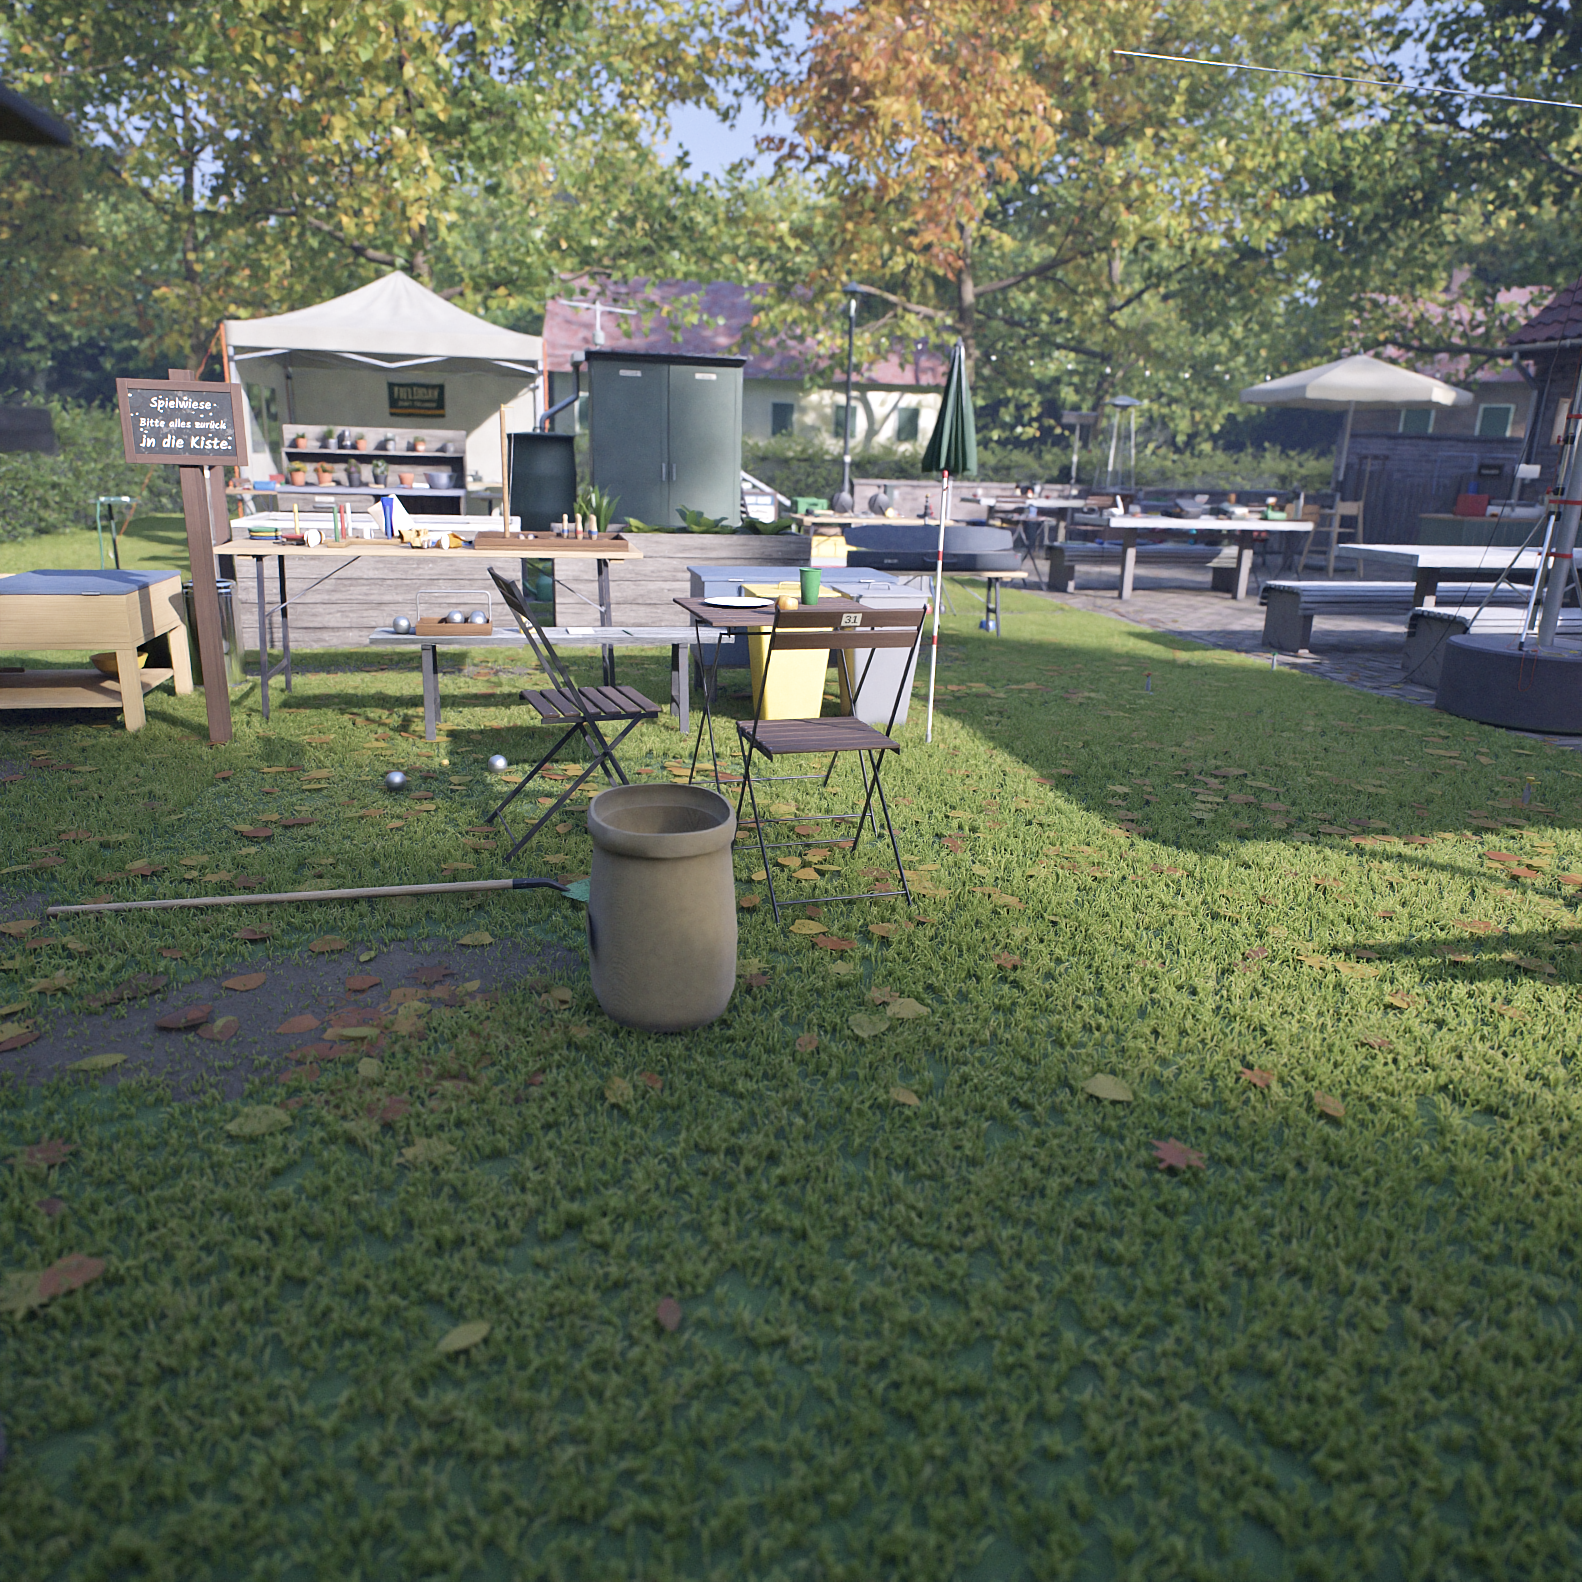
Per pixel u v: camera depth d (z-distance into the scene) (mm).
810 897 3221
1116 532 16886
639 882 2344
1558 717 5631
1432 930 3086
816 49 19832
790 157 24190
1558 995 2762
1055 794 4293
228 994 2582
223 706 4619
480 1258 1770
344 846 3508
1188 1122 2158
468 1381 1536
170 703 5226
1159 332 42938
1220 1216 1926
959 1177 1986
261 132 25438
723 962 2458
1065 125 30327
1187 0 36483
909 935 2983
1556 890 3466
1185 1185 2006
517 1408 1490
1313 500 17440
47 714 5052
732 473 9461
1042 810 4079
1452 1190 2016
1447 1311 1703
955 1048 2439
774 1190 1956
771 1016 2509
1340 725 5614
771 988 2699
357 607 6825
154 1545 1278
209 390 4285
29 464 13509
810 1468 1421
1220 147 23757
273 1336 1603
